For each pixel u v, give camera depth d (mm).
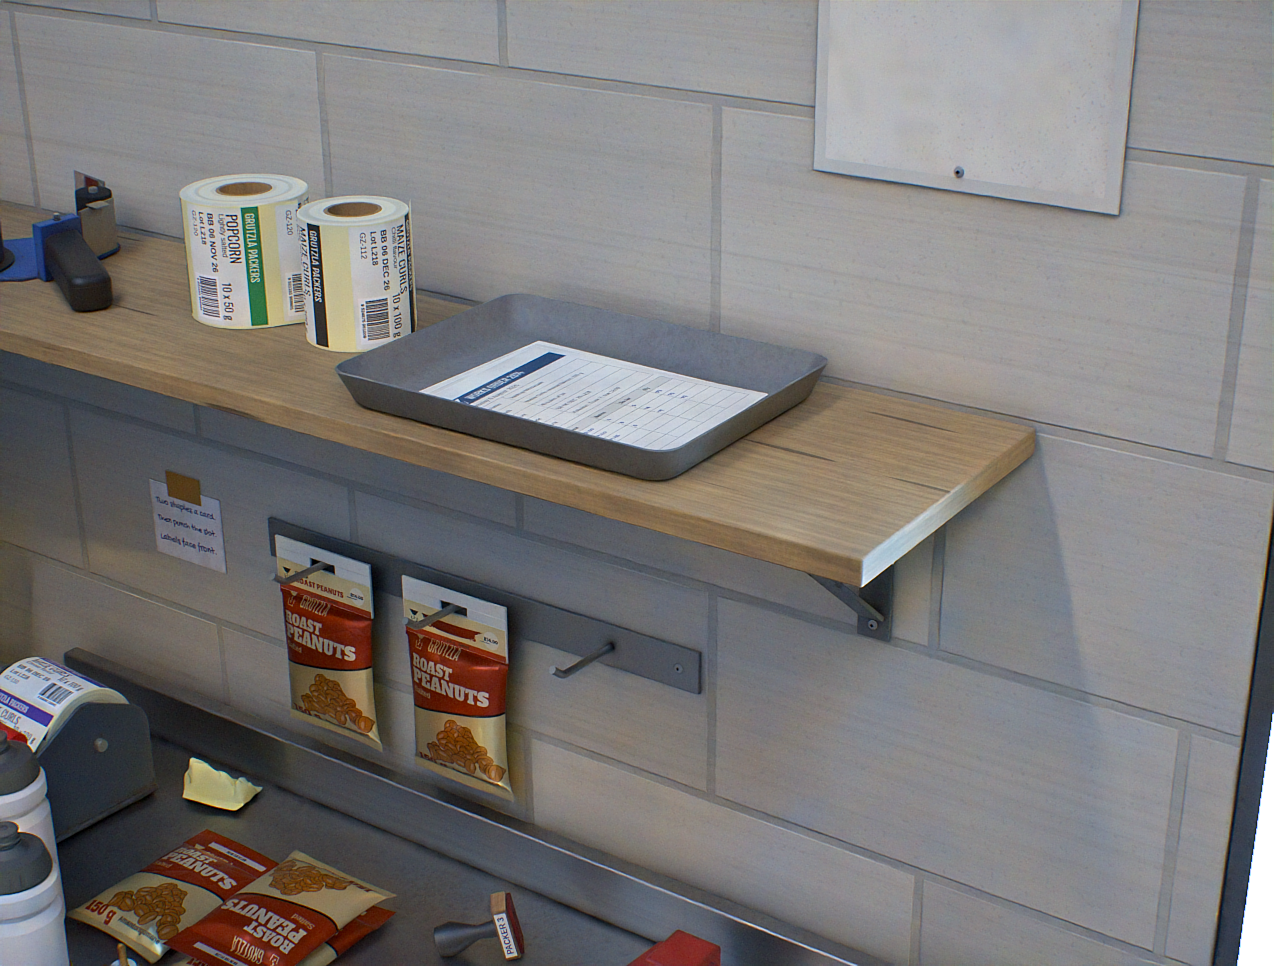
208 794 1902
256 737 1927
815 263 1409
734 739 1612
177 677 2038
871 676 1507
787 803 1602
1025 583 1397
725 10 1380
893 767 1525
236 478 1871
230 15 1665
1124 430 1311
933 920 1554
